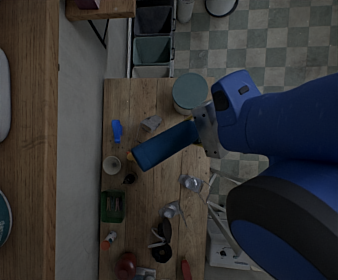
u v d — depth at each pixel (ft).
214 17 4.671
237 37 4.618
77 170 1.653
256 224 0.330
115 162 2.081
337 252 0.238
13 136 0.576
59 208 1.405
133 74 3.192
